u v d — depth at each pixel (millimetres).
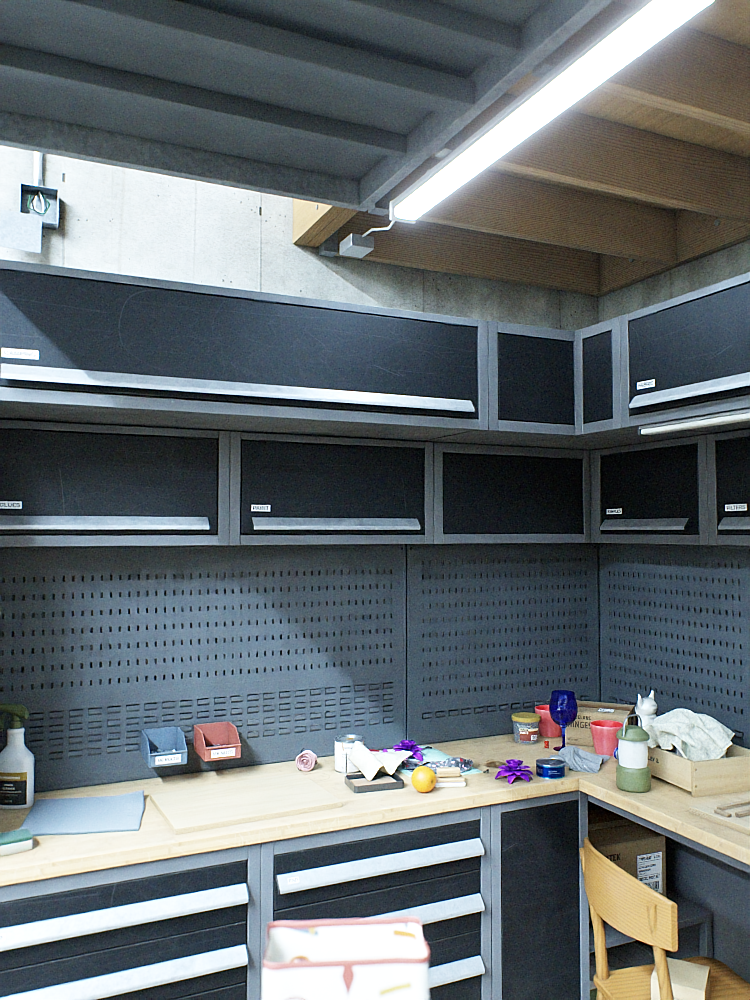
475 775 2471
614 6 1746
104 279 1936
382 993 1044
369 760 2391
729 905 2669
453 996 2253
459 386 2338
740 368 1957
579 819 2455
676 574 2817
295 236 2748
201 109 1671
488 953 2304
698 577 2729
